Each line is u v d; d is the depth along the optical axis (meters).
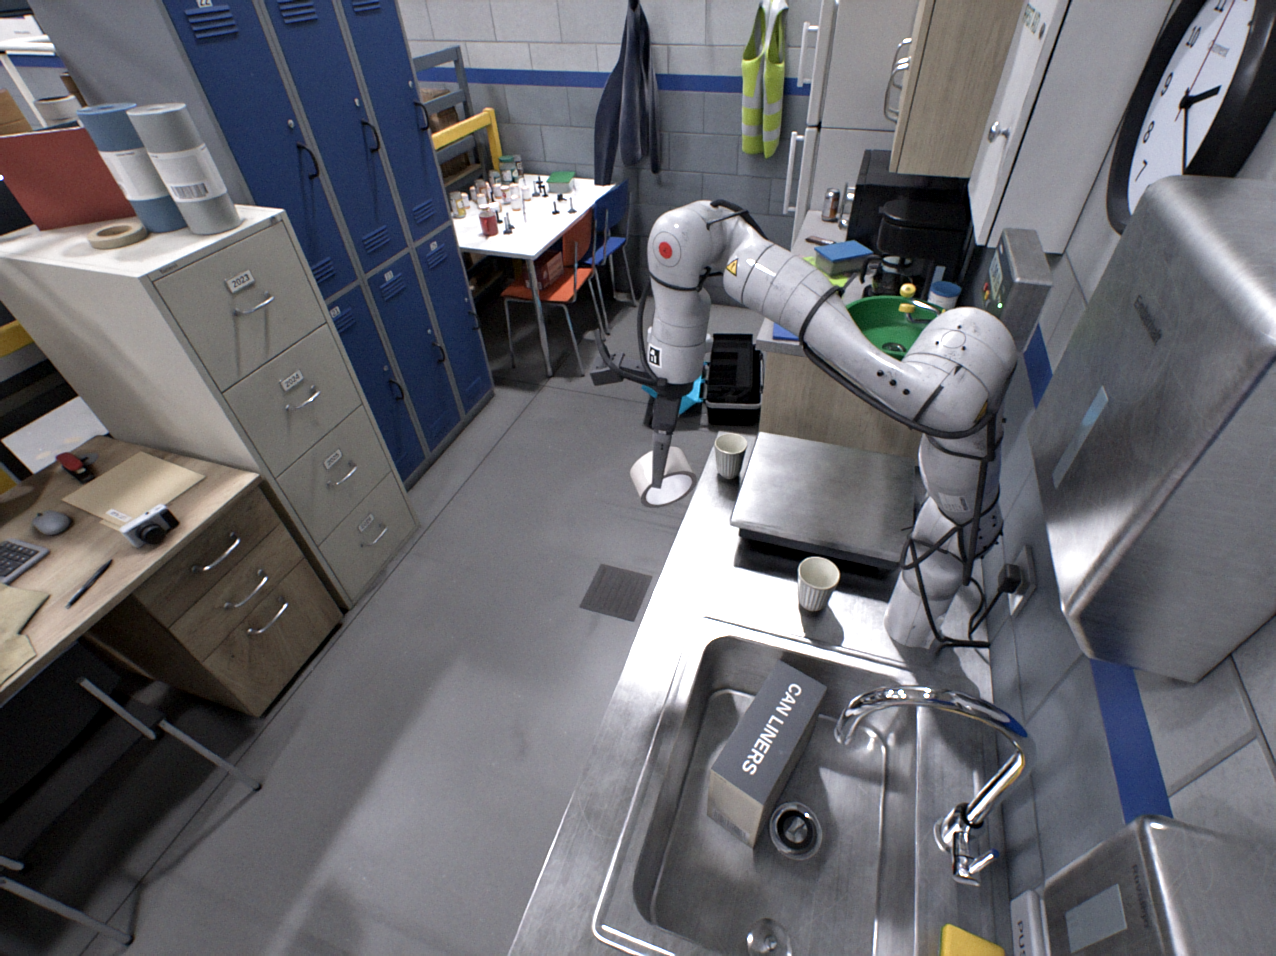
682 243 0.636
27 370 1.869
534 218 3.239
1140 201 0.540
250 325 1.679
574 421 3.122
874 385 0.598
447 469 2.869
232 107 1.684
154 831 1.735
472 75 3.560
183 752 1.902
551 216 3.254
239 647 1.825
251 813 1.764
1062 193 1.060
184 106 1.445
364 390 2.368
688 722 1.053
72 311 1.565
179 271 1.476
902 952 0.812
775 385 2.006
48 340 1.695
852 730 0.741
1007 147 1.052
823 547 1.218
